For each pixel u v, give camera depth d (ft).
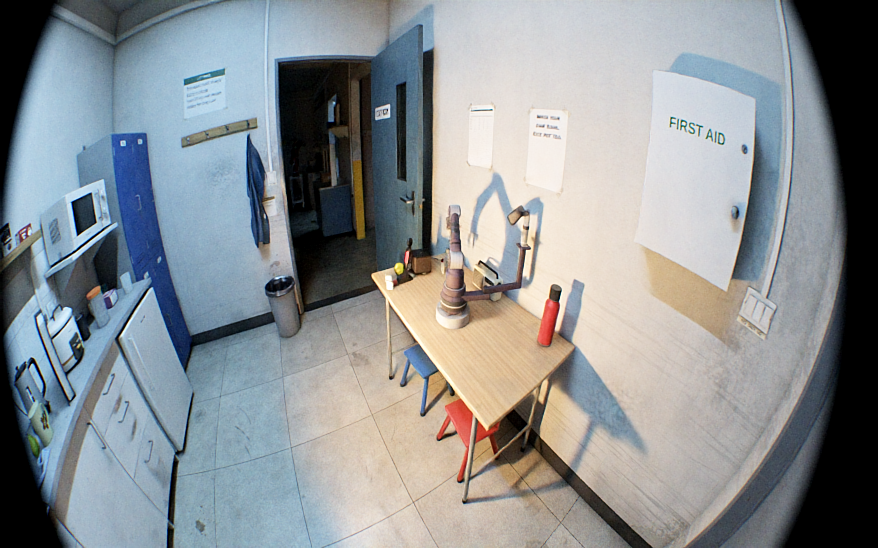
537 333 3.674
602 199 2.728
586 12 2.173
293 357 6.476
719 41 0.826
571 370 3.519
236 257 6.458
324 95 17.784
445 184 5.798
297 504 3.372
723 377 1.341
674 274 1.971
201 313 6.122
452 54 4.655
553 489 3.619
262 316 7.410
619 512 2.572
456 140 5.151
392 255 7.768
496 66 3.778
